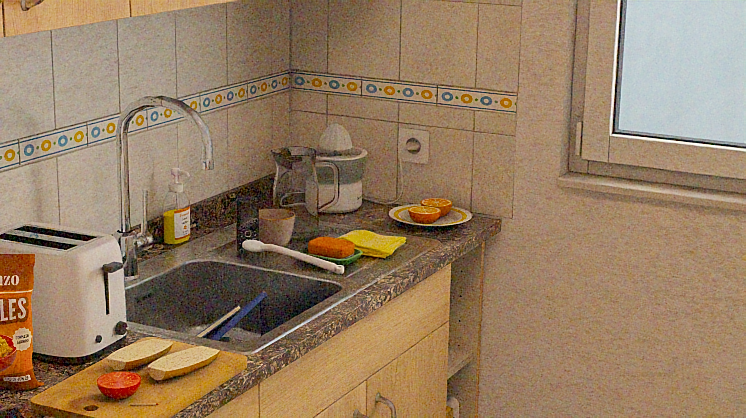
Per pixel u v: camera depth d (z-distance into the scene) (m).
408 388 2.805
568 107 3.033
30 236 2.240
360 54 3.206
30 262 2.046
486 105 3.079
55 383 2.110
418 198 3.219
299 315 2.433
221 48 3.024
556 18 2.958
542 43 2.987
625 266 3.012
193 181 2.996
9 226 2.300
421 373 2.857
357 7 3.181
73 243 2.204
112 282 2.223
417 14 3.110
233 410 2.175
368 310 2.534
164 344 2.190
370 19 3.172
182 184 2.861
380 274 2.675
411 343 2.787
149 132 2.823
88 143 2.645
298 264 2.760
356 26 3.194
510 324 3.184
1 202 2.445
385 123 3.216
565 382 3.149
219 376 2.108
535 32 2.989
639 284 3.006
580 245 3.053
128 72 2.730
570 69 3.009
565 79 2.987
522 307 3.158
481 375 3.253
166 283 2.684
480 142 3.108
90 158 2.658
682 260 2.945
